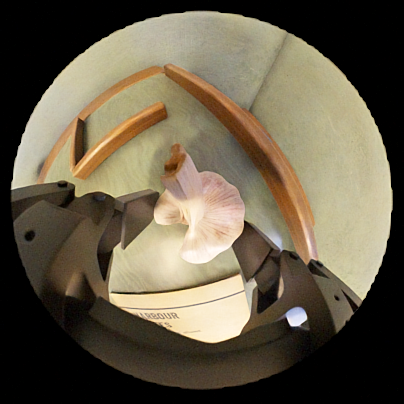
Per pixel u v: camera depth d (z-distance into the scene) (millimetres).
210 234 54
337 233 295
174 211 57
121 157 95
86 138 95
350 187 181
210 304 82
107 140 75
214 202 56
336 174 237
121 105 101
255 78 251
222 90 292
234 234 60
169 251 90
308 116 229
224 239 56
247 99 389
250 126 76
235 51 117
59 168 88
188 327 77
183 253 54
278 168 75
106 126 97
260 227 95
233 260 91
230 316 81
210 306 82
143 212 54
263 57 131
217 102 82
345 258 221
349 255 193
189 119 101
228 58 147
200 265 90
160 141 97
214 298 83
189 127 100
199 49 104
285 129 378
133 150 96
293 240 93
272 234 95
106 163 93
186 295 82
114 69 71
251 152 92
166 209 58
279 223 96
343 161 180
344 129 111
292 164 463
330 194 303
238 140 97
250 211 95
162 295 81
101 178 92
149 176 94
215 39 71
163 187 94
